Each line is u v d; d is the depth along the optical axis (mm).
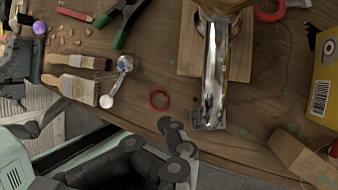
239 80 156
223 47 97
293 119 175
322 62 133
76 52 252
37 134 531
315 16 137
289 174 188
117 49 215
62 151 537
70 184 58
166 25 199
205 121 112
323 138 163
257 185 1096
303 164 114
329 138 160
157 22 201
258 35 169
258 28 167
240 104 193
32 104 1071
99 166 68
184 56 167
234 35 126
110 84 241
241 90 190
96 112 261
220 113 107
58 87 263
